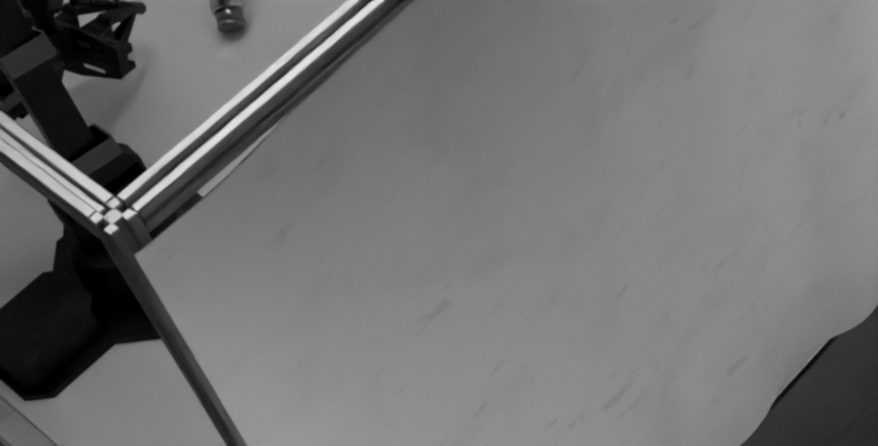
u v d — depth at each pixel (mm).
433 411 1322
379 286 1183
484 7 1108
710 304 1607
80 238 1929
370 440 1262
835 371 2576
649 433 1622
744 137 1490
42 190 1024
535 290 1341
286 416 1164
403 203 1158
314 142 1053
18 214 2080
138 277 1021
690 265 1542
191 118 2137
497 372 1375
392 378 1252
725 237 1553
